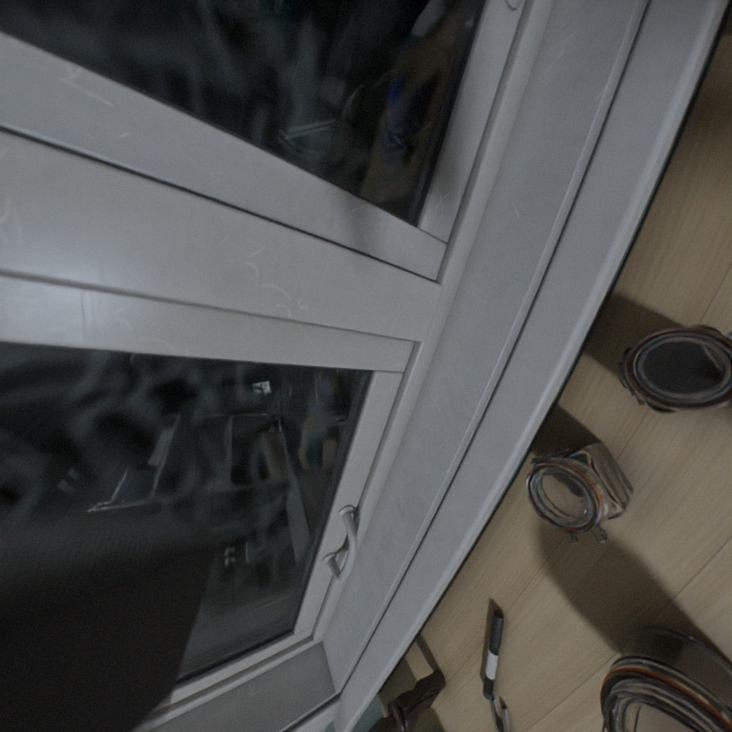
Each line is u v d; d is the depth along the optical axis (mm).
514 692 283
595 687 221
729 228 190
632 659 167
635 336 241
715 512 180
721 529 176
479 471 205
